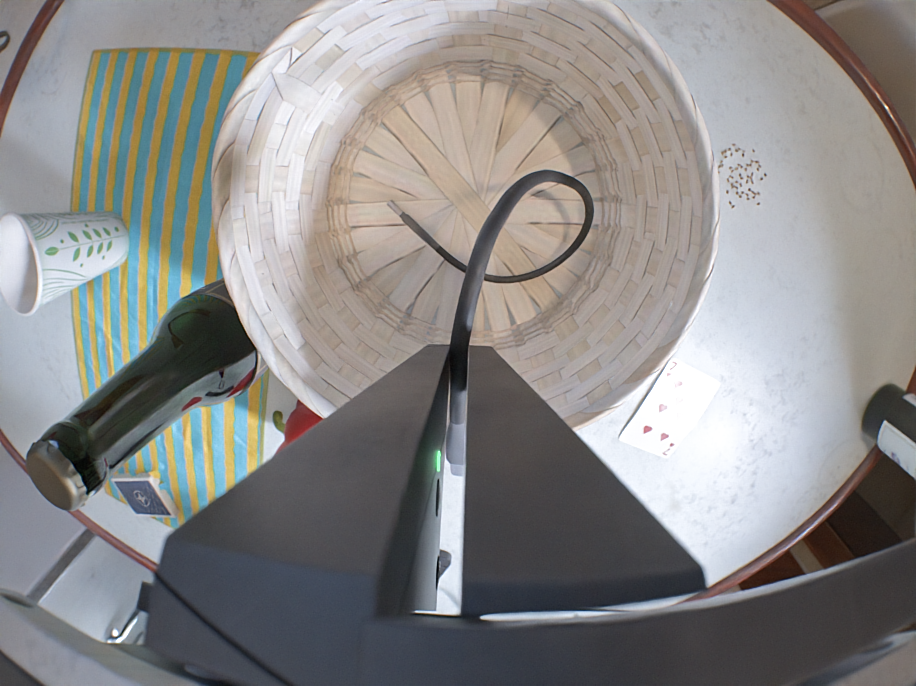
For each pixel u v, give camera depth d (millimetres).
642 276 213
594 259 275
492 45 194
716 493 363
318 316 224
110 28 199
